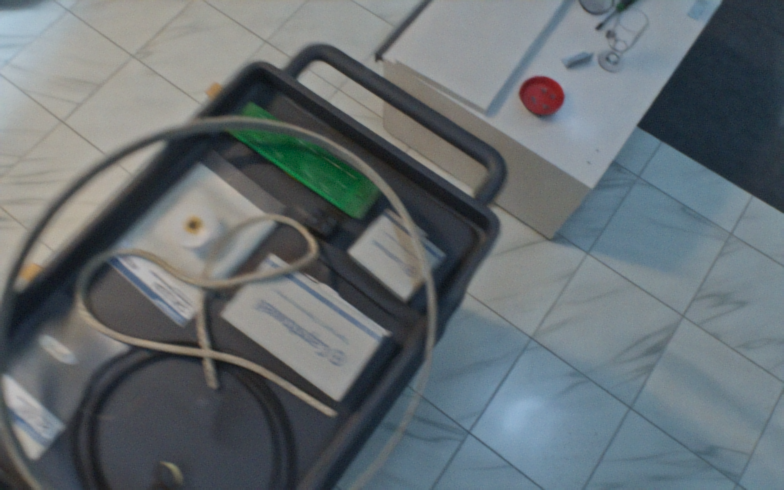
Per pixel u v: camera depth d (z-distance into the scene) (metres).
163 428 0.677
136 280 0.737
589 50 1.398
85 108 1.744
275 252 0.753
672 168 1.695
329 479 0.928
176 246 0.753
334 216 0.771
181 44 1.827
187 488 0.655
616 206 1.651
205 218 0.742
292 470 0.658
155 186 0.778
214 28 1.850
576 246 1.609
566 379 1.484
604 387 1.478
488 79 1.336
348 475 1.401
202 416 0.682
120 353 0.706
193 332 0.716
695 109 1.764
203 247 0.745
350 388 0.695
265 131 0.791
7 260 1.578
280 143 0.785
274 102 0.831
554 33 1.415
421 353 0.998
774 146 1.723
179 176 0.789
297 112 0.825
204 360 0.693
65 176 1.666
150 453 0.668
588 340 1.519
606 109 1.342
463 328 1.526
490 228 0.734
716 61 1.826
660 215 1.643
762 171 1.694
